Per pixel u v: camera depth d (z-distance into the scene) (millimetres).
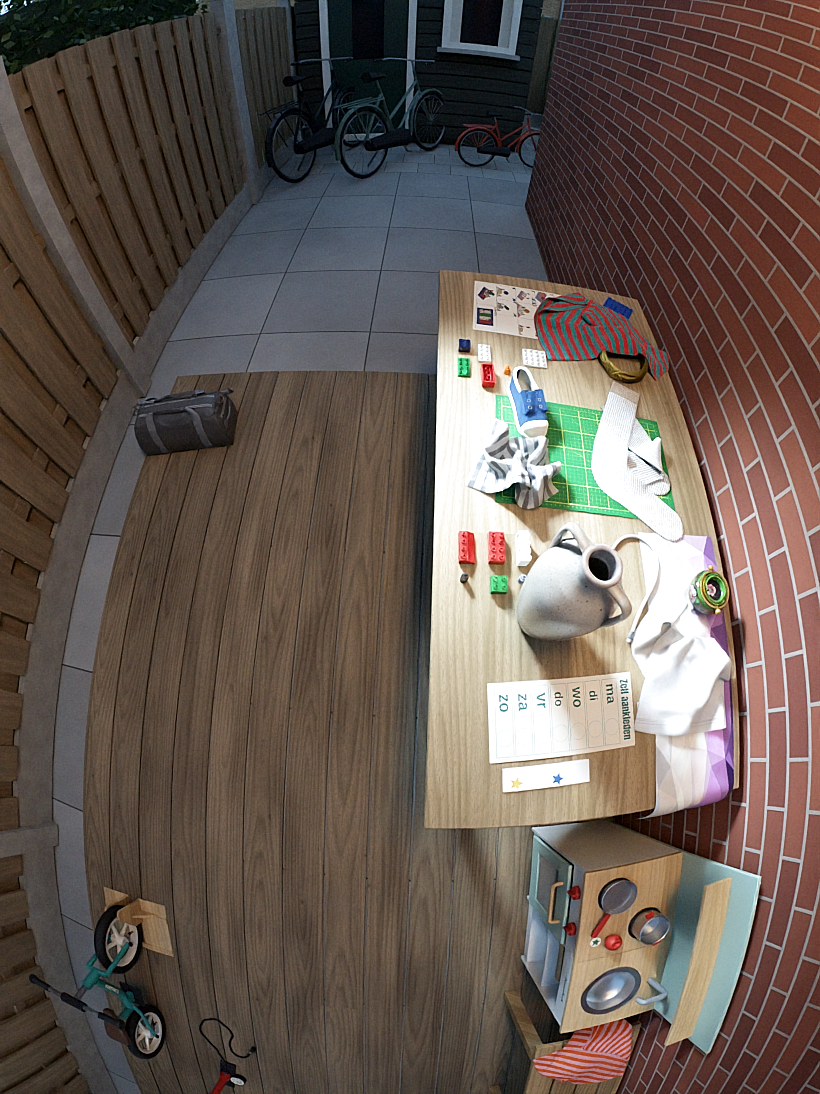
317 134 2720
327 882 1160
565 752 726
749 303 752
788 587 685
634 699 767
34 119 604
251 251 2464
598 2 835
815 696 560
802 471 651
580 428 1012
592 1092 442
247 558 1609
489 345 1106
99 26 568
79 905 972
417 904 1139
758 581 785
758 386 771
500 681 781
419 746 1371
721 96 550
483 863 1207
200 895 1088
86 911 967
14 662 1095
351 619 1536
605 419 1022
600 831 1120
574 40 1245
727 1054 252
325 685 1441
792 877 445
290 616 1530
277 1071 717
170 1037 720
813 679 575
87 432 1524
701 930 535
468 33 2165
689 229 926
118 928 954
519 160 3366
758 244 663
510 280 1248
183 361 2033
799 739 573
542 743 733
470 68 2558
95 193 1141
